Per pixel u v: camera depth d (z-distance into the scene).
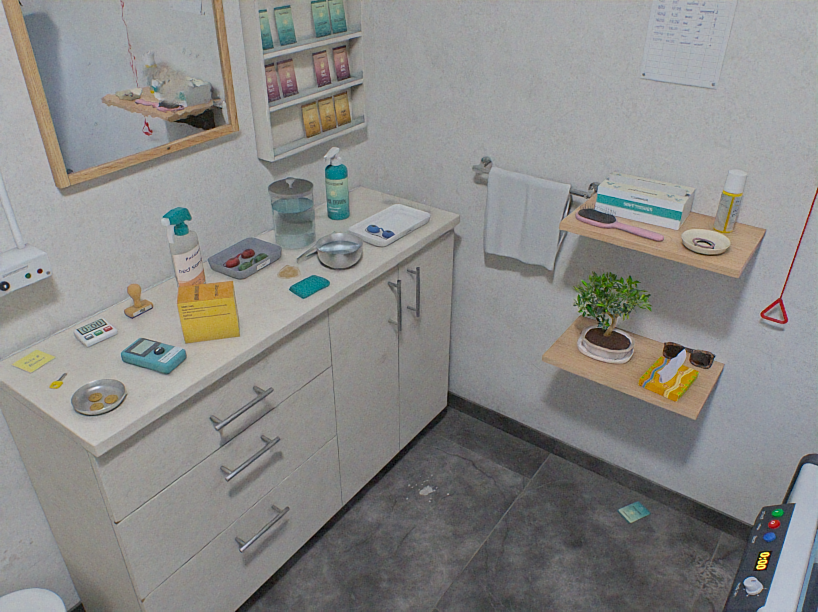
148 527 1.443
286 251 1.891
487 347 2.429
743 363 1.884
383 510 2.230
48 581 1.761
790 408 1.860
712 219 1.742
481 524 2.182
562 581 2.004
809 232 1.640
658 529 2.166
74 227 1.513
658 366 1.869
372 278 1.811
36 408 1.338
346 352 1.856
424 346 2.225
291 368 1.677
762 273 1.748
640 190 1.723
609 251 1.978
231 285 1.521
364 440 2.093
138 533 1.425
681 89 1.671
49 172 1.428
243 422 1.591
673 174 1.772
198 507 1.555
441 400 2.468
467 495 2.285
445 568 2.041
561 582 2.001
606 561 2.063
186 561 1.580
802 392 1.821
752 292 1.784
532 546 2.110
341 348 1.830
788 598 1.362
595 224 1.700
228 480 1.544
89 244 1.556
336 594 1.966
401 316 1.954
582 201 1.960
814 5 1.442
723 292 1.830
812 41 1.471
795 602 1.354
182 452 1.456
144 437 1.355
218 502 1.609
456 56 1.997
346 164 2.221
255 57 1.728
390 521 2.192
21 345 1.498
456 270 2.357
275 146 1.928
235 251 1.867
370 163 2.325
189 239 1.788
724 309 1.849
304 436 1.818
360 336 1.889
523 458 2.433
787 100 1.547
